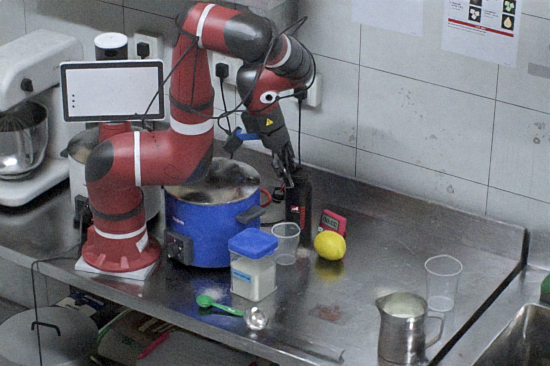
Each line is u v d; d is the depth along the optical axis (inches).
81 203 147.09
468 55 138.97
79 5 165.07
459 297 138.16
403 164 148.81
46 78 152.54
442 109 143.31
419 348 128.06
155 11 159.00
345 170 153.38
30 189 153.42
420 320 126.53
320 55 148.95
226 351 150.64
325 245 142.80
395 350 127.64
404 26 141.70
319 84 149.85
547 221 141.79
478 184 144.61
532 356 139.90
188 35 124.29
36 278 189.99
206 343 151.93
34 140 151.78
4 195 152.18
